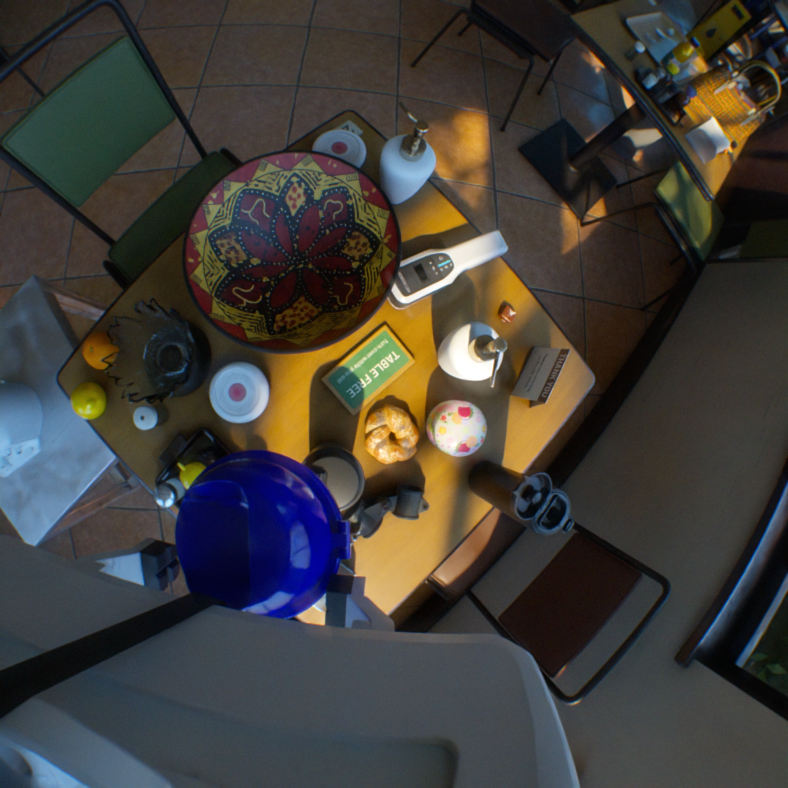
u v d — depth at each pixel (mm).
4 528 938
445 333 599
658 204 1098
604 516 1052
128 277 681
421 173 451
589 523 1082
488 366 479
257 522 112
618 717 538
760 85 1312
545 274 1448
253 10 1069
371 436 550
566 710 637
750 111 666
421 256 526
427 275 531
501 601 1106
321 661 73
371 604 115
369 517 539
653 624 654
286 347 433
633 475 1076
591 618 644
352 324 454
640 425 1219
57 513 531
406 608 1363
